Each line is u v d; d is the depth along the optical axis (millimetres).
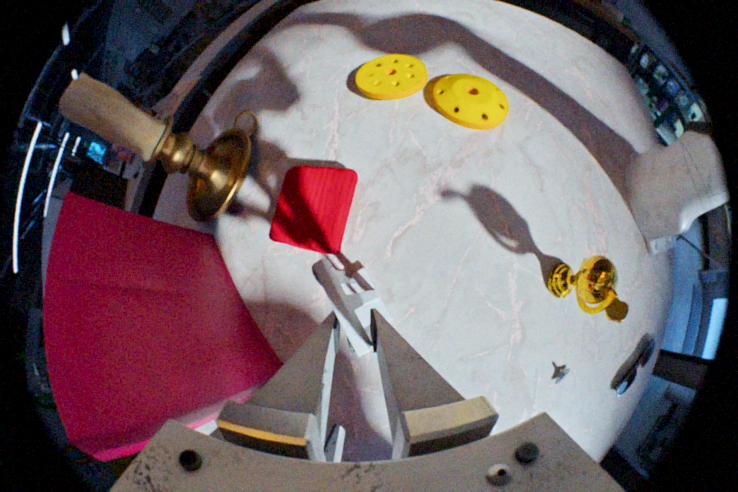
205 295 225
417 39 291
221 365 169
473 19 270
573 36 185
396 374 71
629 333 116
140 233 174
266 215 296
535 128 210
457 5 292
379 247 243
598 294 99
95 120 74
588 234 171
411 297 225
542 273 187
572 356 152
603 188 166
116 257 121
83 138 2913
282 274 272
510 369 178
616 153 157
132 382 70
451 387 60
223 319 224
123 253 133
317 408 54
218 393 139
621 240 147
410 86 246
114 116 98
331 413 222
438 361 204
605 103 163
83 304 60
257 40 600
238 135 311
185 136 221
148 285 149
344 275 194
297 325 254
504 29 246
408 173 249
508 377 176
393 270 235
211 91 570
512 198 210
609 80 152
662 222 80
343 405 220
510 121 222
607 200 162
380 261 240
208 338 179
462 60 257
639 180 115
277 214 249
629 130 140
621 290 138
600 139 170
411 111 263
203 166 270
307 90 329
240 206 317
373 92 260
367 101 286
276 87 361
